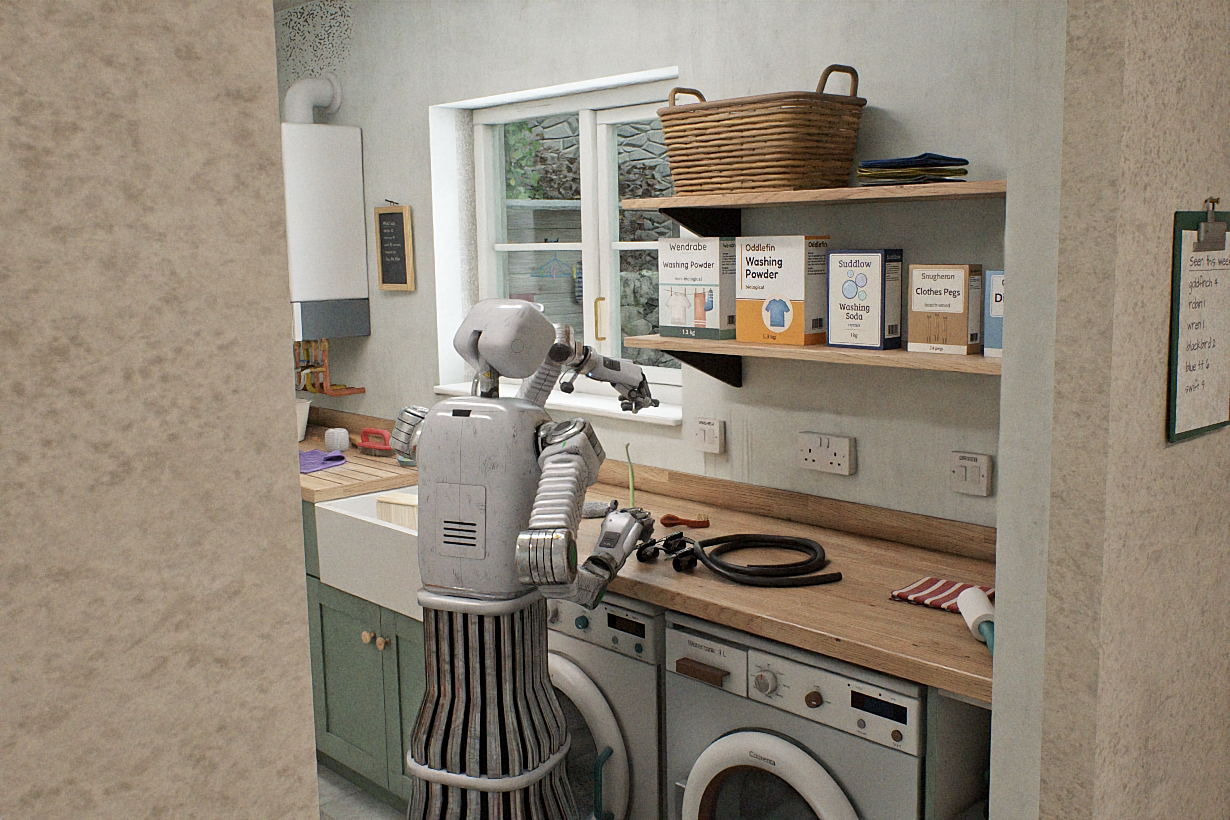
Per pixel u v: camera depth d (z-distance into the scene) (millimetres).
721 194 2580
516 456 2203
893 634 2033
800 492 2847
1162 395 1288
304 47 4297
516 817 2240
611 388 3548
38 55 486
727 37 2856
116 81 508
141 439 529
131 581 532
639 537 2454
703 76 2925
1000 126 2370
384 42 3920
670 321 2771
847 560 2500
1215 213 1330
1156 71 1204
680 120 2619
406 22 3817
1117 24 1153
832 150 2493
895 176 2296
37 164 489
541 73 3365
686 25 2947
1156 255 1244
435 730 2272
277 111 559
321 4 4180
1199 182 1303
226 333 552
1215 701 1485
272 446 573
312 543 3413
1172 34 1221
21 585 500
